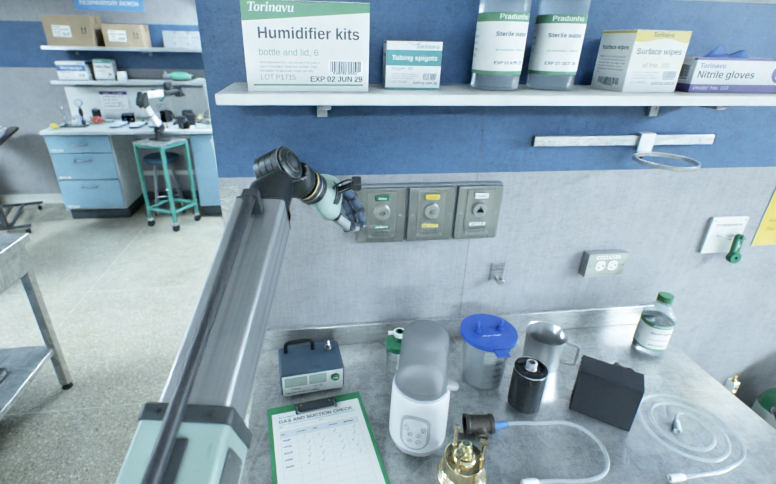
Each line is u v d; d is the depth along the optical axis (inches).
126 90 168.04
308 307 46.88
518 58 32.91
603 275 48.79
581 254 48.84
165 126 160.61
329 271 45.35
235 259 19.13
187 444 14.59
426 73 32.81
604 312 52.18
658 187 46.47
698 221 49.11
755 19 40.16
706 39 40.34
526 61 38.95
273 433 37.61
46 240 148.44
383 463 35.21
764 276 54.11
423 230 43.15
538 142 41.06
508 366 46.21
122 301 115.40
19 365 77.86
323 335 47.96
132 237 151.99
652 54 33.80
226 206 40.78
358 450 36.22
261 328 19.79
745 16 39.92
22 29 155.38
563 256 48.62
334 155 40.20
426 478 34.18
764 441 38.03
